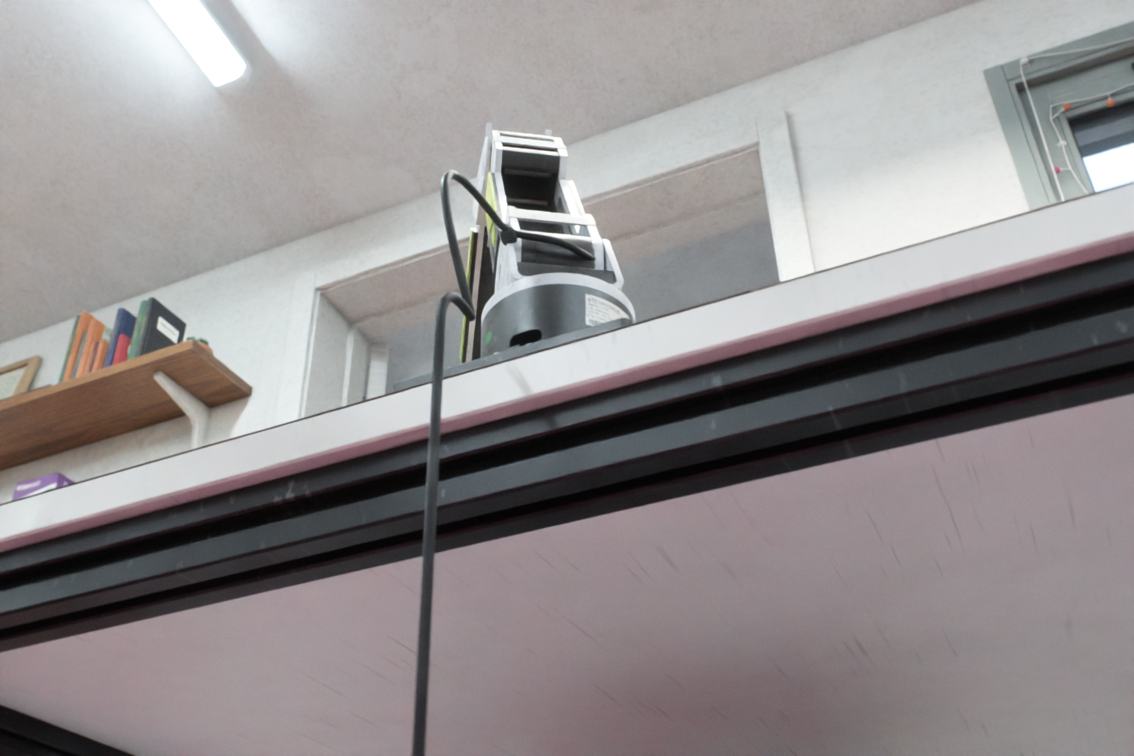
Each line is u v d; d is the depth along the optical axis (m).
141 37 2.356
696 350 0.549
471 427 0.597
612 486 0.575
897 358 0.524
